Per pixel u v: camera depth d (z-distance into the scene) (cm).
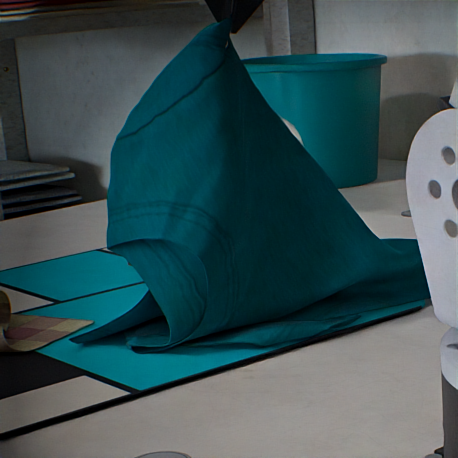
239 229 53.3
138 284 67.1
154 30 127.1
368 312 59.9
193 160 51.2
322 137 93.7
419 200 32.1
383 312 59.9
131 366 52.7
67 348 55.6
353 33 108.6
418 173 31.7
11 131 149.9
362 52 108.8
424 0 101.8
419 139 31.2
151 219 51.6
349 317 59.2
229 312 54.7
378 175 102.6
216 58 50.8
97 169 143.8
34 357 54.4
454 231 31.1
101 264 72.4
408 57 105.5
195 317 53.3
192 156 51.2
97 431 45.8
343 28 109.2
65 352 55.0
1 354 55.1
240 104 52.9
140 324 57.0
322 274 58.3
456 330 33.5
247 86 54.1
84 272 70.5
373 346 55.3
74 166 147.0
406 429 45.1
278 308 57.3
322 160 94.7
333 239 57.8
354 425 45.7
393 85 108.0
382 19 105.7
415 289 62.7
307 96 91.7
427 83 105.3
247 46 118.5
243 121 53.4
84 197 148.0
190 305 52.8
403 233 79.1
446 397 31.8
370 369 52.1
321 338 56.1
